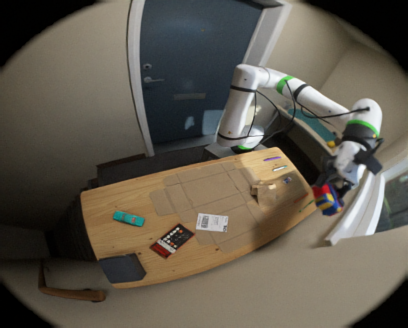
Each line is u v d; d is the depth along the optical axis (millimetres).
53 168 925
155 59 606
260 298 145
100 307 132
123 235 410
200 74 868
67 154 896
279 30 304
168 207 497
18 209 992
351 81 614
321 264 167
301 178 681
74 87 436
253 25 354
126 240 402
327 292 74
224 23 348
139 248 395
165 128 1412
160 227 453
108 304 162
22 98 221
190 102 1168
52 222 2157
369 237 128
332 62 570
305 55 554
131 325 76
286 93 407
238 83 398
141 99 773
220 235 463
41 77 212
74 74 353
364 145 179
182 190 543
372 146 160
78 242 1350
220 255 422
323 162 242
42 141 615
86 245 1237
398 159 278
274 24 256
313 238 320
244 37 505
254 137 712
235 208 532
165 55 595
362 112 159
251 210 535
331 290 73
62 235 1934
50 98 389
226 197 554
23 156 565
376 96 442
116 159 1306
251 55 674
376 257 63
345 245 173
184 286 301
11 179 590
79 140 846
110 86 571
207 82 976
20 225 1412
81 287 265
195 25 356
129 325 74
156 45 482
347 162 206
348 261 116
